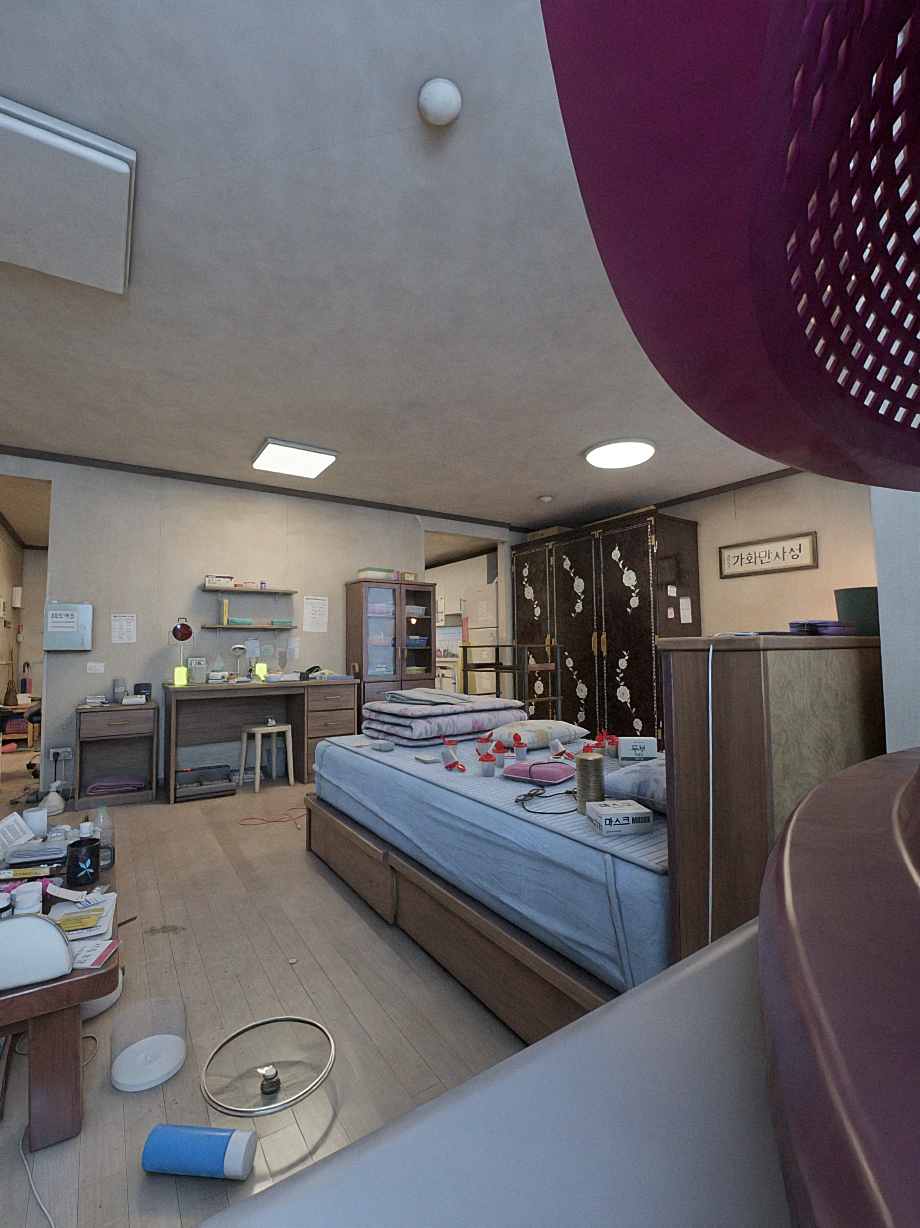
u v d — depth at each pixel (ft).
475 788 5.187
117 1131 3.333
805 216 0.451
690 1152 0.221
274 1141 3.282
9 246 5.251
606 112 0.281
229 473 12.926
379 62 3.823
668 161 0.313
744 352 0.530
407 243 5.627
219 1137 3.081
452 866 4.961
